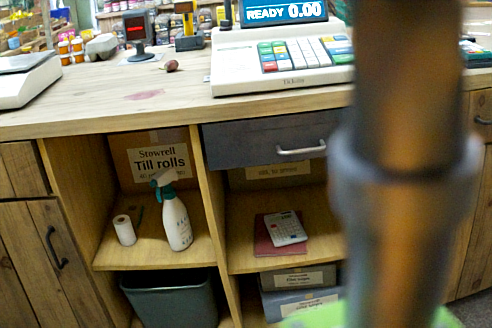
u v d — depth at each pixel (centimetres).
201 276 133.9
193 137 88.3
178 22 306.6
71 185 93.9
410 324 8.7
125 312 111.3
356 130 7.7
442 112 6.9
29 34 427.0
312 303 118.5
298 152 87.7
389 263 8.1
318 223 122.7
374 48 6.9
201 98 89.0
